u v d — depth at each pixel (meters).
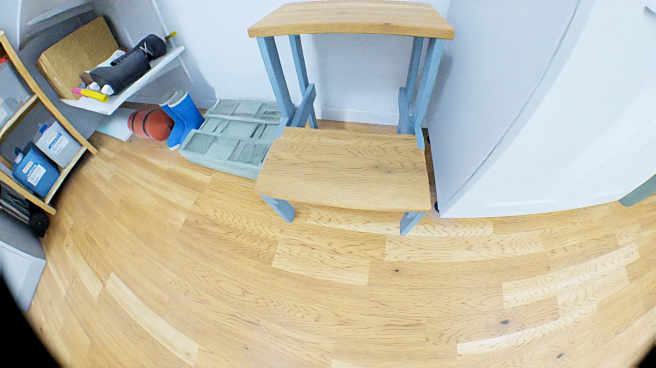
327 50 0.583
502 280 0.336
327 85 0.680
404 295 0.356
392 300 0.350
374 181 0.342
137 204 0.488
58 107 0.510
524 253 0.371
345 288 0.377
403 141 0.405
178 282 0.338
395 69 0.594
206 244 0.433
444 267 0.392
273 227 0.488
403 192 0.323
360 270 0.408
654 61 0.070
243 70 0.681
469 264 0.386
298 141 0.414
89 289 0.212
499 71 0.225
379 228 0.485
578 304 0.211
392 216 0.507
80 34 0.385
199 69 0.705
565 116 0.150
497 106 0.229
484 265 0.376
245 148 0.593
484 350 0.223
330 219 0.508
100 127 0.783
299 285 0.380
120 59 0.435
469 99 0.319
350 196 0.323
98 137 0.741
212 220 0.489
